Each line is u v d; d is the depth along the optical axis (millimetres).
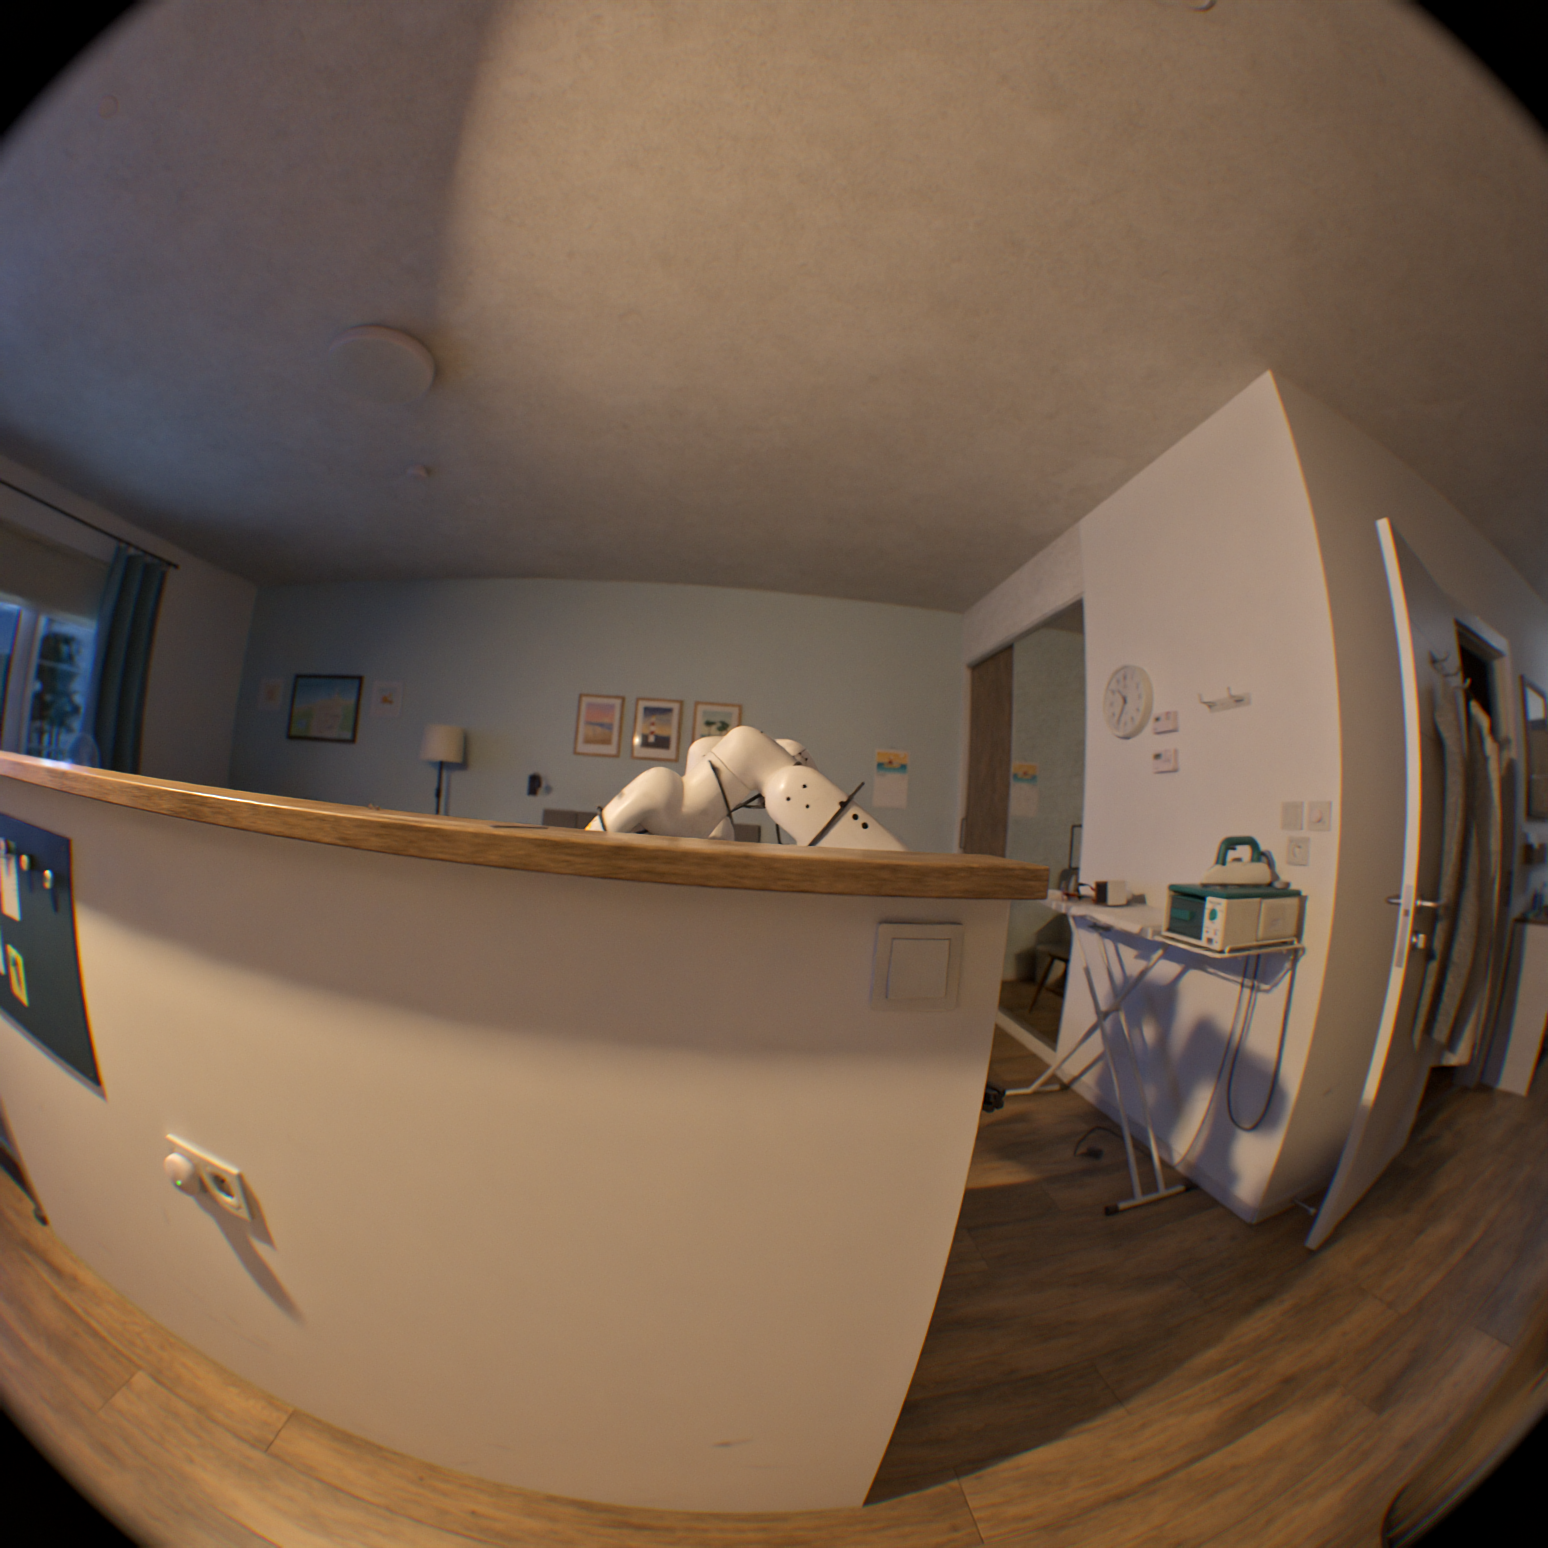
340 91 465
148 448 1585
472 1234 470
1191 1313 812
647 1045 499
